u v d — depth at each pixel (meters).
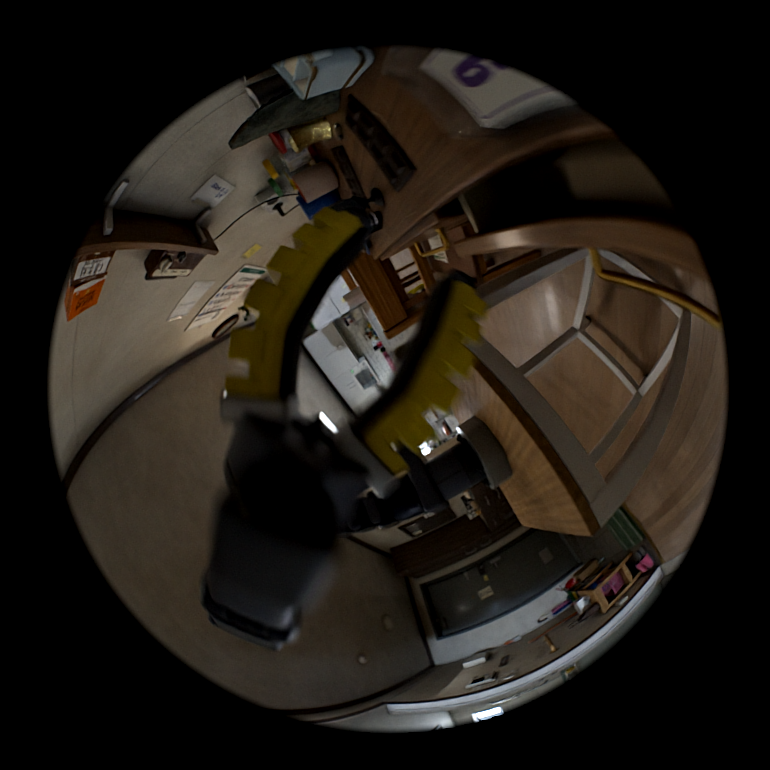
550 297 0.837
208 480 0.982
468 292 0.072
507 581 1.759
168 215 0.159
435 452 1.751
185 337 0.892
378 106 0.064
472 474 0.382
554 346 0.663
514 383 0.260
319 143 0.202
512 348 1.513
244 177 0.249
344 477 0.051
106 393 0.300
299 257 0.056
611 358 0.519
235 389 0.052
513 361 1.602
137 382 0.596
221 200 0.268
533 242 0.095
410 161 0.114
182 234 0.222
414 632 1.459
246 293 1.215
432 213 0.174
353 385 4.500
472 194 0.145
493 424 0.340
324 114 0.090
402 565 2.106
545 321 0.980
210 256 0.473
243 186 0.280
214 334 1.365
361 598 1.431
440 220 0.177
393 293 0.674
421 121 0.063
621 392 0.591
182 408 1.027
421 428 0.068
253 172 0.252
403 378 0.070
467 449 0.403
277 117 0.062
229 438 1.378
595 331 0.642
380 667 0.700
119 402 0.462
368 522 0.400
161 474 0.649
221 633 0.270
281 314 0.056
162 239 0.160
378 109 0.068
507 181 0.137
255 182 0.297
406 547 2.303
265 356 0.055
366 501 0.428
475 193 0.145
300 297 0.058
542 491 0.235
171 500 0.630
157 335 0.541
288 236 0.824
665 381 0.131
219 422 1.350
